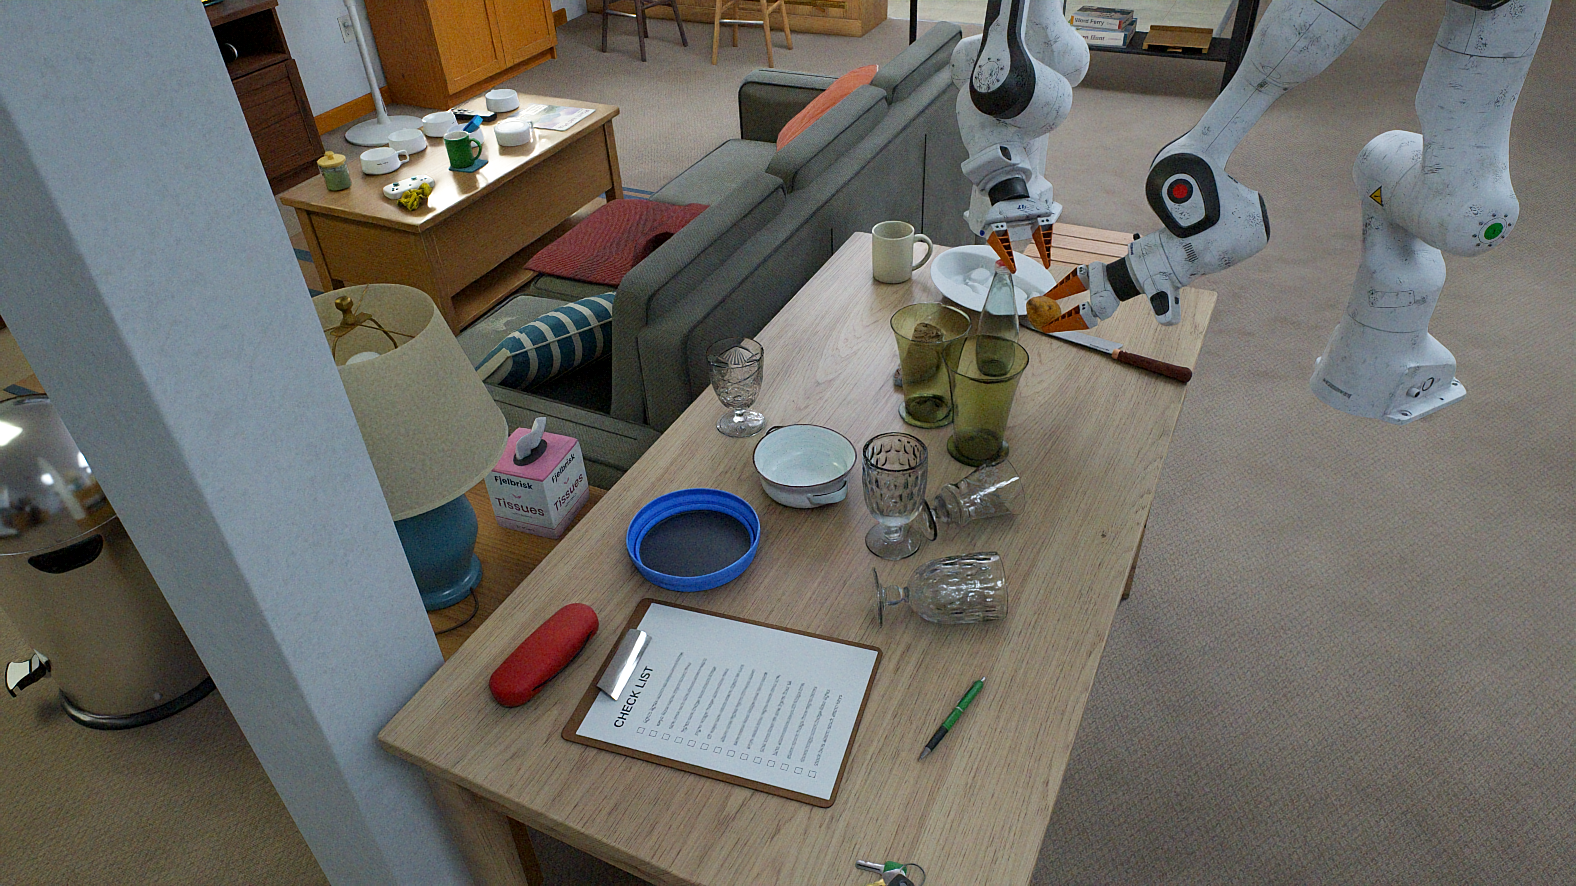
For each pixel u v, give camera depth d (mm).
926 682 1200
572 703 1199
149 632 2073
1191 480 2620
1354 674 2110
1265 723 2025
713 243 1932
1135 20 4873
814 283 1983
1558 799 1867
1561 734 1975
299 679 1107
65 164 775
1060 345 1766
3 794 2032
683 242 1897
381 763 1260
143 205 835
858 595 1316
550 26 5631
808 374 1731
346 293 1395
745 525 1420
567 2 6342
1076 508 1430
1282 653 2162
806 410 1647
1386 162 1429
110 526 1939
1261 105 1395
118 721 2142
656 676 1220
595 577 1365
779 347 1803
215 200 890
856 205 2305
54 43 750
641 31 5575
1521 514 2464
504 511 1655
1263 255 3553
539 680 1193
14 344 3462
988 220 1574
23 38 731
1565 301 3221
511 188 3352
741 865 1027
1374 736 1990
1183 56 4635
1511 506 2488
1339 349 1563
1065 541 1378
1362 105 4625
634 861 1049
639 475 1534
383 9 4968
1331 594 2288
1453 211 1320
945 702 1175
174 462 934
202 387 921
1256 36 1298
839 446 1498
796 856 1032
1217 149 1445
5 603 1965
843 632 1267
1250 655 2161
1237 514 2510
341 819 1301
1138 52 4709
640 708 1183
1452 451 2664
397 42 5046
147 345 866
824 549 1387
